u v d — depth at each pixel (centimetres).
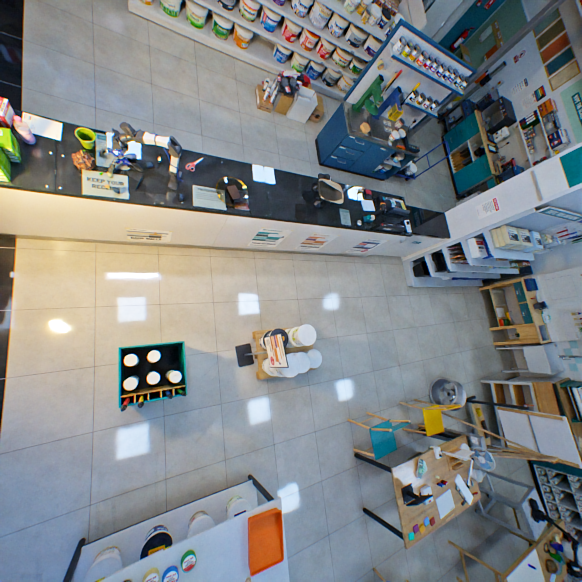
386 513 388.0
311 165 472.2
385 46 347.2
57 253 277.9
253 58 447.8
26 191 202.9
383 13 430.9
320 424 371.0
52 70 315.3
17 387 243.8
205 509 274.4
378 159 478.2
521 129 592.5
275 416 344.7
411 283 510.9
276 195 296.5
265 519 240.9
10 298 254.5
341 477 368.0
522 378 593.0
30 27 315.5
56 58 320.3
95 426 261.6
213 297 341.9
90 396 264.7
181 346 276.3
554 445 410.2
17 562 223.8
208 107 400.9
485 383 565.9
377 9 424.9
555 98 563.3
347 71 499.5
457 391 446.9
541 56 582.3
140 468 270.2
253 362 344.1
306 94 458.2
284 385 359.5
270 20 408.3
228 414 319.2
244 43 430.7
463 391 454.6
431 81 405.5
